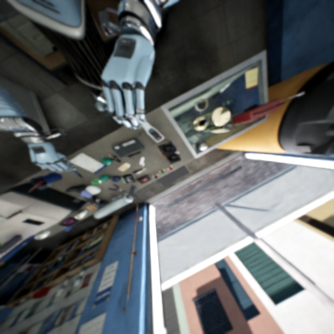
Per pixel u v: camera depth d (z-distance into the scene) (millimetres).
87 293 943
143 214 1634
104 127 1177
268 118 703
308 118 545
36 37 608
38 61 685
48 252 1937
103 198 663
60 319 845
